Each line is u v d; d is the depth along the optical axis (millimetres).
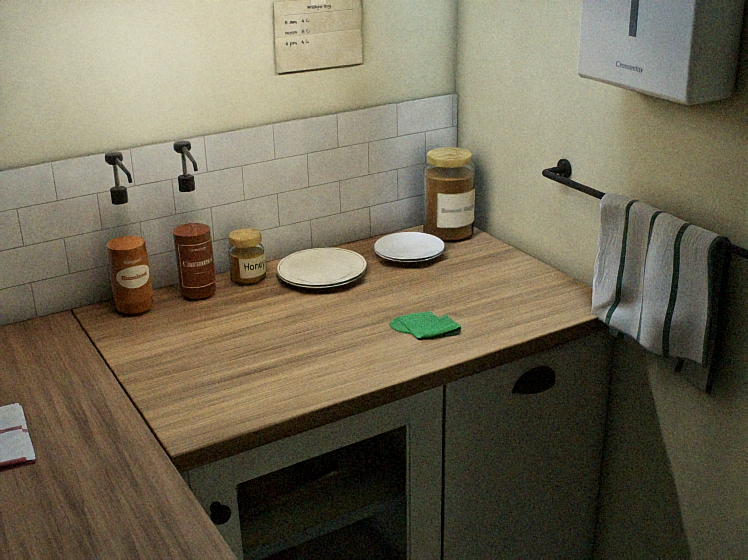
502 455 1796
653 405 1801
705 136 1541
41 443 1405
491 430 1755
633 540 1947
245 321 1764
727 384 1623
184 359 1635
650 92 1478
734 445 1641
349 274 1904
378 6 1952
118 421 1458
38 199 1717
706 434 1695
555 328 1713
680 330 1591
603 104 1731
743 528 1666
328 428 1546
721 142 1515
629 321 1701
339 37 1924
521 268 1962
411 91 2069
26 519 1241
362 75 1991
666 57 1432
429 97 2094
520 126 1959
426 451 1684
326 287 1896
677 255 1558
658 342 1626
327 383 1551
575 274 1915
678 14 1391
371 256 2037
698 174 1573
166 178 1833
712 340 1579
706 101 1439
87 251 1802
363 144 2040
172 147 1817
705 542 1759
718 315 1555
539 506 1914
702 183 1569
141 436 1418
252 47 1840
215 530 1216
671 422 1768
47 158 1710
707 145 1541
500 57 1963
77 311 1818
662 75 1447
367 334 1707
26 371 1606
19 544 1195
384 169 2092
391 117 2053
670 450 1787
